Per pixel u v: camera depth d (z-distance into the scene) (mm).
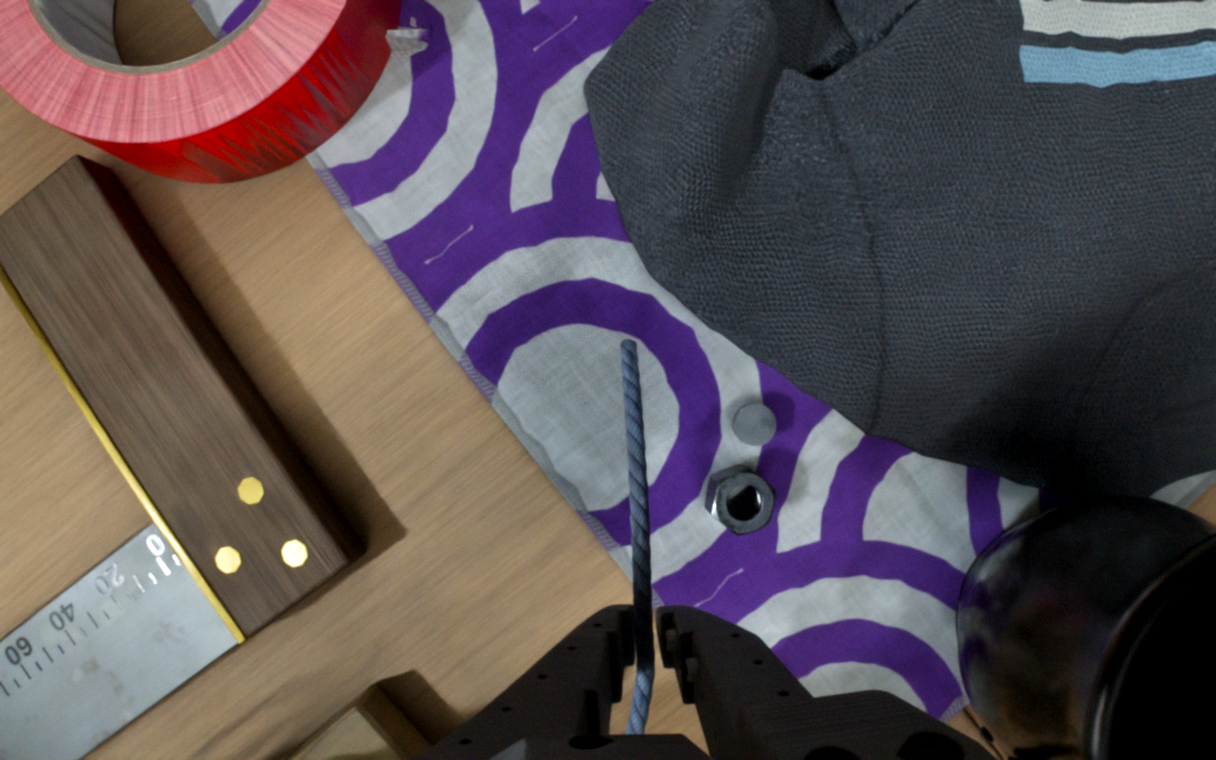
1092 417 219
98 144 185
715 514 203
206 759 212
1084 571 163
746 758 75
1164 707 197
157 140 179
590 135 221
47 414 214
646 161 211
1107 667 133
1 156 217
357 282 219
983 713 181
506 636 216
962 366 219
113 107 179
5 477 213
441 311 217
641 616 131
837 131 200
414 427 218
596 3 223
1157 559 154
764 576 217
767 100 210
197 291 217
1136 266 208
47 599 212
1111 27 201
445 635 216
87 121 179
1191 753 183
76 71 179
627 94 215
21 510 213
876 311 218
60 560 213
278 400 217
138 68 180
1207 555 132
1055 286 214
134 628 205
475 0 220
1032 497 221
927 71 190
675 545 217
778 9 222
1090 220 203
